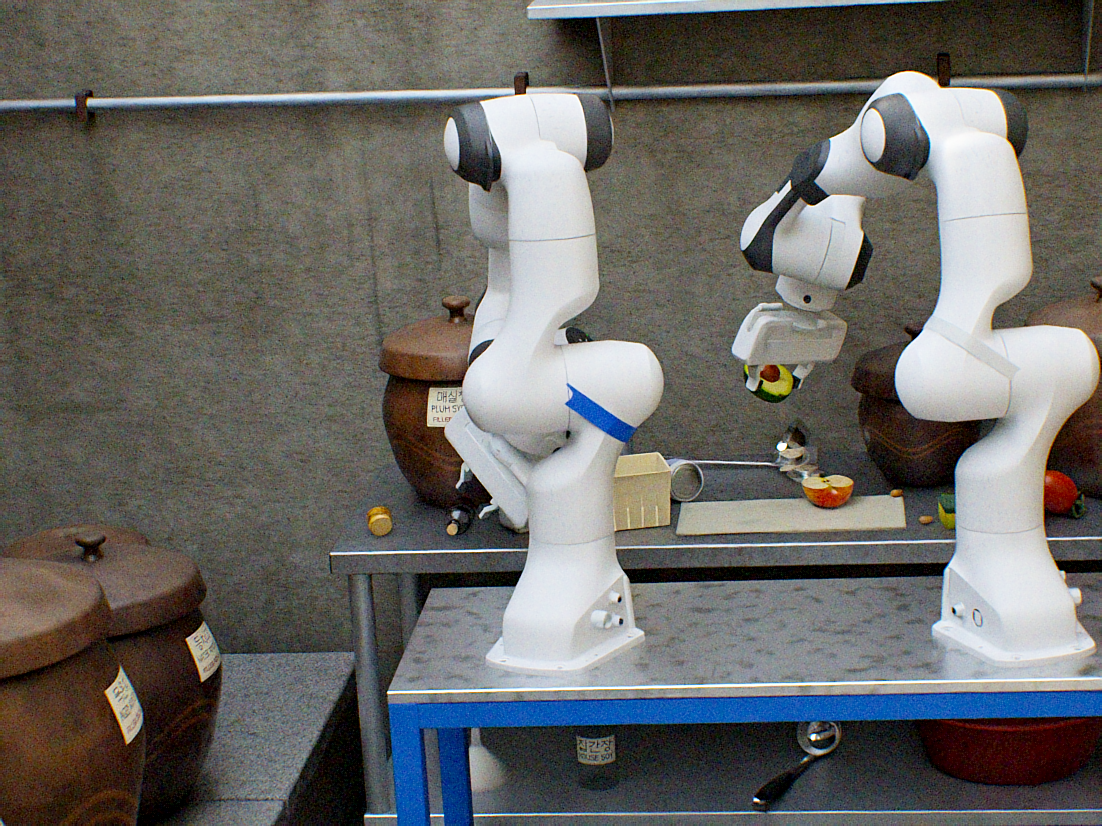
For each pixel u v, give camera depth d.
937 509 3.866
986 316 3.266
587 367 3.330
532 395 3.318
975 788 3.928
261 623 4.428
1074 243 4.107
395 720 3.308
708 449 4.261
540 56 4.121
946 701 3.235
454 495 3.970
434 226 4.212
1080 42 4.024
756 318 3.810
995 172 3.271
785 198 3.635
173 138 4.221
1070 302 3.876
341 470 4.340
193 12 4.163
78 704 3.214
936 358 3.264
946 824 3.862
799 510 3.891
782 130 4.110
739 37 4.079
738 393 4.230
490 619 3.536
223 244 4.259
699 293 4.194
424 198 4.202
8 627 3.163
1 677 3.135
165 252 4.273
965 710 3.236
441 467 3.939
